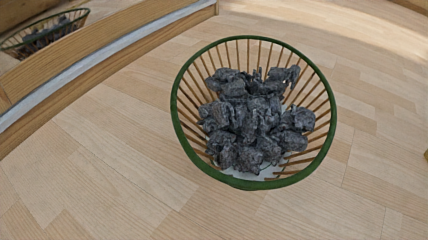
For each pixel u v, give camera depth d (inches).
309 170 12.30
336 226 14.49
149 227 15.14
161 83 27.19
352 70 29.27
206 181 17.83
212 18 42.46
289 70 20.74
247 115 16.75
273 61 30.43
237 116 17.60
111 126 22.30
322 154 13.01
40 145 20.53
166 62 30.67
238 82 19.32
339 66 29.91
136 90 26.39
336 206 15.63
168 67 29.72
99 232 14.66
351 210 15.23
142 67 30.02
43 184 17.29
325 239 13.91
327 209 15.54
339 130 21.20
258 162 16.21
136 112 23.67
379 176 17.09
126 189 17.31
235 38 24.55
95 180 17.83
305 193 16.67
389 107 23.58
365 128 21.26
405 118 22.16
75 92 25.10
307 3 52.60
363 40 37.40
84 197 16.65
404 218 13.97
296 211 15.67
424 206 14.30
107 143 20.72
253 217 15.57
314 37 36.73
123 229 14.95
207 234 14.79
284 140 16.75
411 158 18.07
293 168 18.38
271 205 16.16
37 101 20.77
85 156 19.61
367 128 21.25
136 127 22.13
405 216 14.07
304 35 37.14
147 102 24.77
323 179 17.43
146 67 29.97
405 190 15.74
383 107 23.58
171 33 35.51
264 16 43.49
